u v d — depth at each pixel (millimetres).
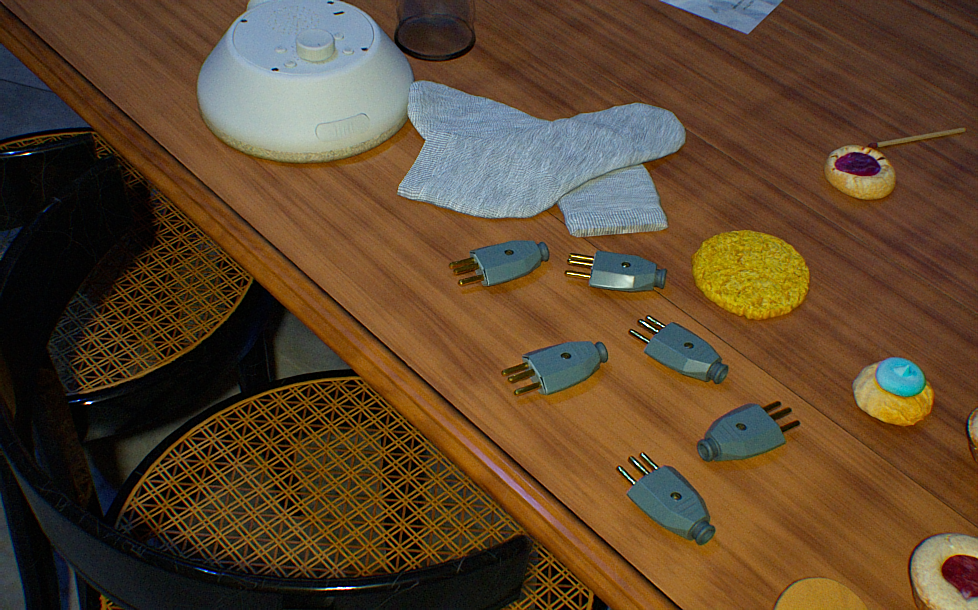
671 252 987
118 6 1193
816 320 942
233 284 1421
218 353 1320
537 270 966
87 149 1041
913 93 1154
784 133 1102
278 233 981
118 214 1043
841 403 885
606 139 1057
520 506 820
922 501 828
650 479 810
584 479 828
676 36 1202
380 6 1214
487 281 940
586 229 990
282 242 974
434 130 1055
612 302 945
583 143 1051
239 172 1031
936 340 933
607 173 1038
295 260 961
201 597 768
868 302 958
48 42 1147
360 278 950
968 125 1123
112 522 1150
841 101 1140
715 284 950
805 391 891
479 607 806
